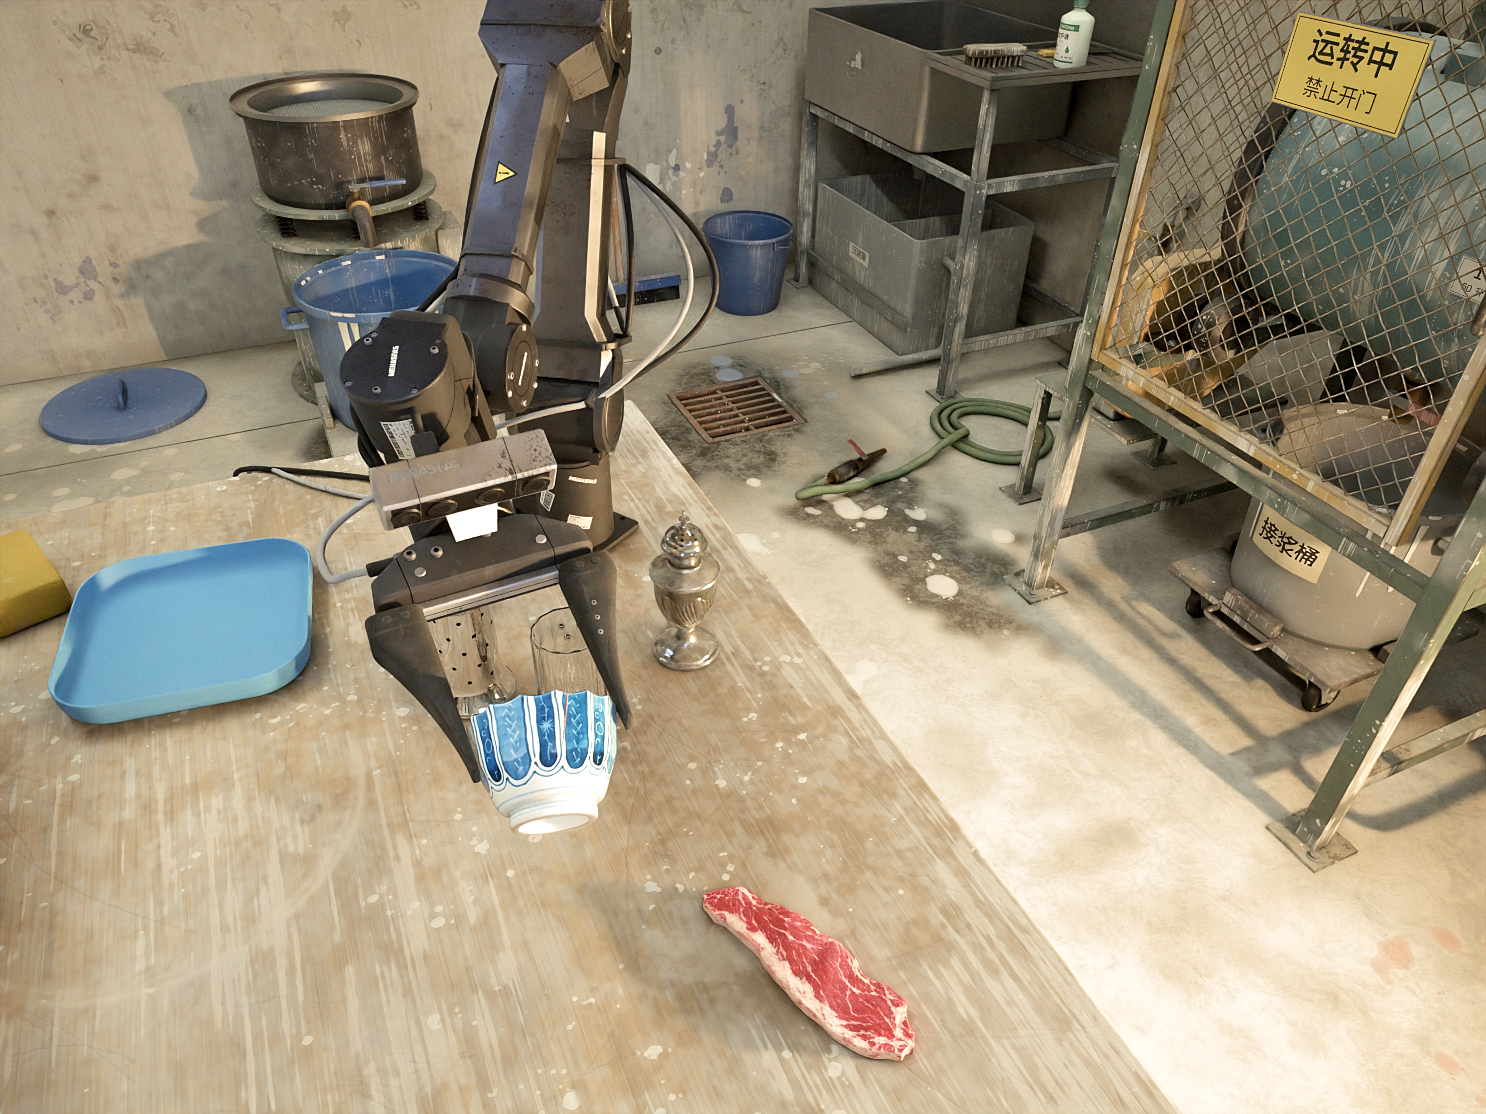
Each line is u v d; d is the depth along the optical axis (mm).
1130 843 1708
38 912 607
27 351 2862
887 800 686
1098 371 1919
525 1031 555
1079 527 2180
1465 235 1420
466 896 622
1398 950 1559
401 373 543
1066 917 1594
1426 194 1284
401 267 2557
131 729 724
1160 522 2458
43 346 2872
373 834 656
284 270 2672
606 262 816
